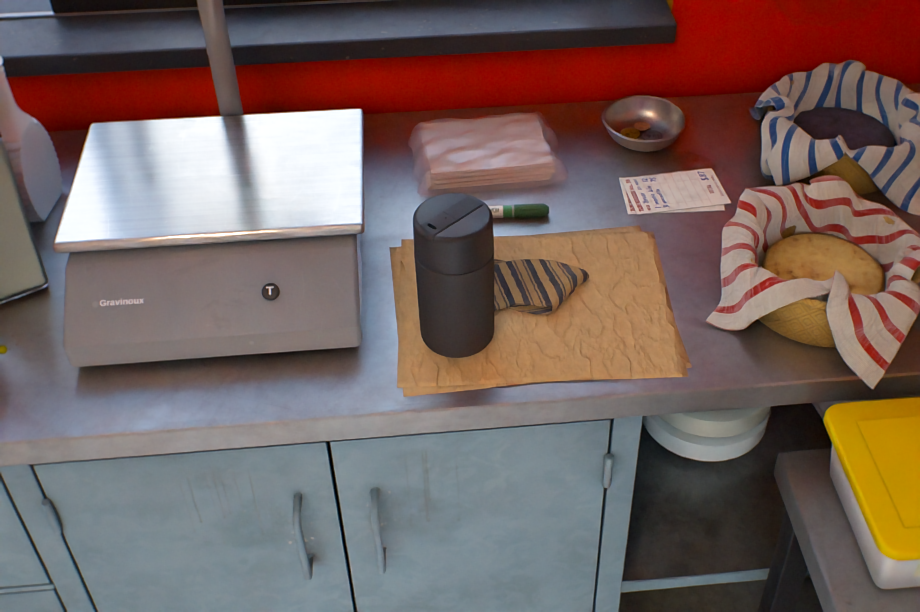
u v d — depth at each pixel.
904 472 1.049
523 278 1.233
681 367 1.138
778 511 1.470
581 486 1.243
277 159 1.234
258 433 1.090
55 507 1.172
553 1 1.464
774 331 1.180
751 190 1.247
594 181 1.382
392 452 1.170
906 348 1.161
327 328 1.123
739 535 1.441
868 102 1.438
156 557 1.245
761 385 1.122
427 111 1.502
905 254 1.164
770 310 1.131
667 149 1.435
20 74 1.369
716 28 1.480
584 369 1.134
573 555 1.331
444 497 1.229
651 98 1.467
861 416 1.104
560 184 1.377
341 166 1.224
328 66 1.457
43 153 1.303
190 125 1.285
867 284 1.183
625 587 1.398
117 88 1.446
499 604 1.381
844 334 1.116
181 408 1.095
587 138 1.454
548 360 1.145
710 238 1.298
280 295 1.131
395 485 1.206
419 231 1.045
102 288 1.122
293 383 1.121
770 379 1.126
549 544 1.309
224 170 1.218
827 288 1.119
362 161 1.234
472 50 1.413
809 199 1.227
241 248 1.148
